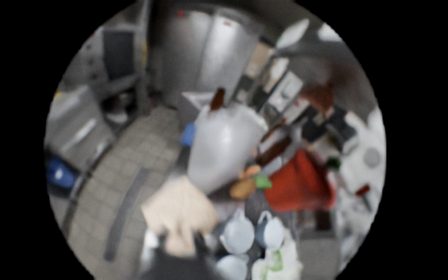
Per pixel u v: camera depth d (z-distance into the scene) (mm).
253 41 764
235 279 118
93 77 343
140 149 1144
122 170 893
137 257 481
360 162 524
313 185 172
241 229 217
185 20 591
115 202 678
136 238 587
